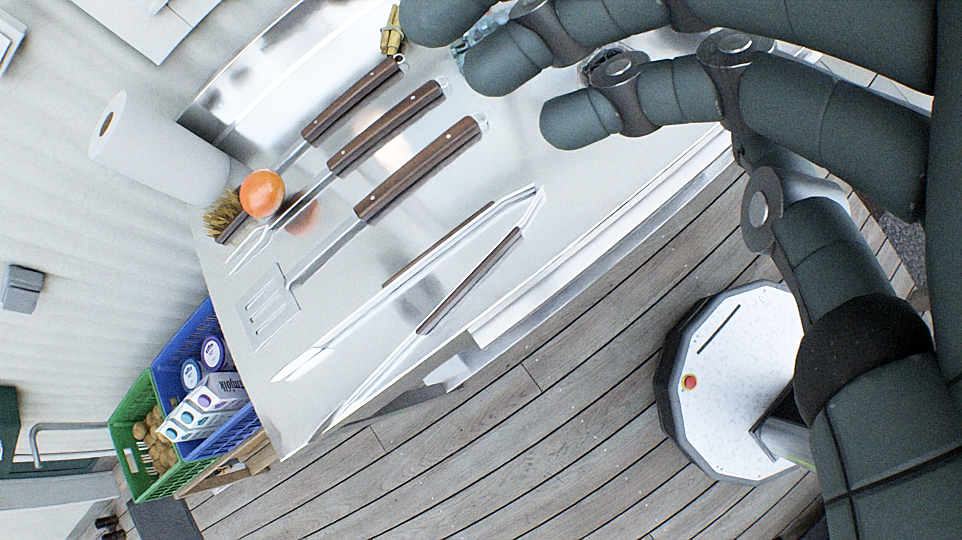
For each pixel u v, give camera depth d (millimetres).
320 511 1280
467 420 1239
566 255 423
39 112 325
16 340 508
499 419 1215
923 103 954
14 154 323
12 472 866
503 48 82
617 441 1107
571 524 1074
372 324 441
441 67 503
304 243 491
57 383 706
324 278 471
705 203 1198
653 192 457
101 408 958
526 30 78
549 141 100
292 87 575
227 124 586
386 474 1258
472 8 66
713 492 980
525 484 1144
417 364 418
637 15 62
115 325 795
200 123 544
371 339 437
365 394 424
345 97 510
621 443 1103
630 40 444
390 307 440
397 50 533
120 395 993
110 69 391
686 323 967
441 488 1203
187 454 739
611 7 63
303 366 452
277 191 463
